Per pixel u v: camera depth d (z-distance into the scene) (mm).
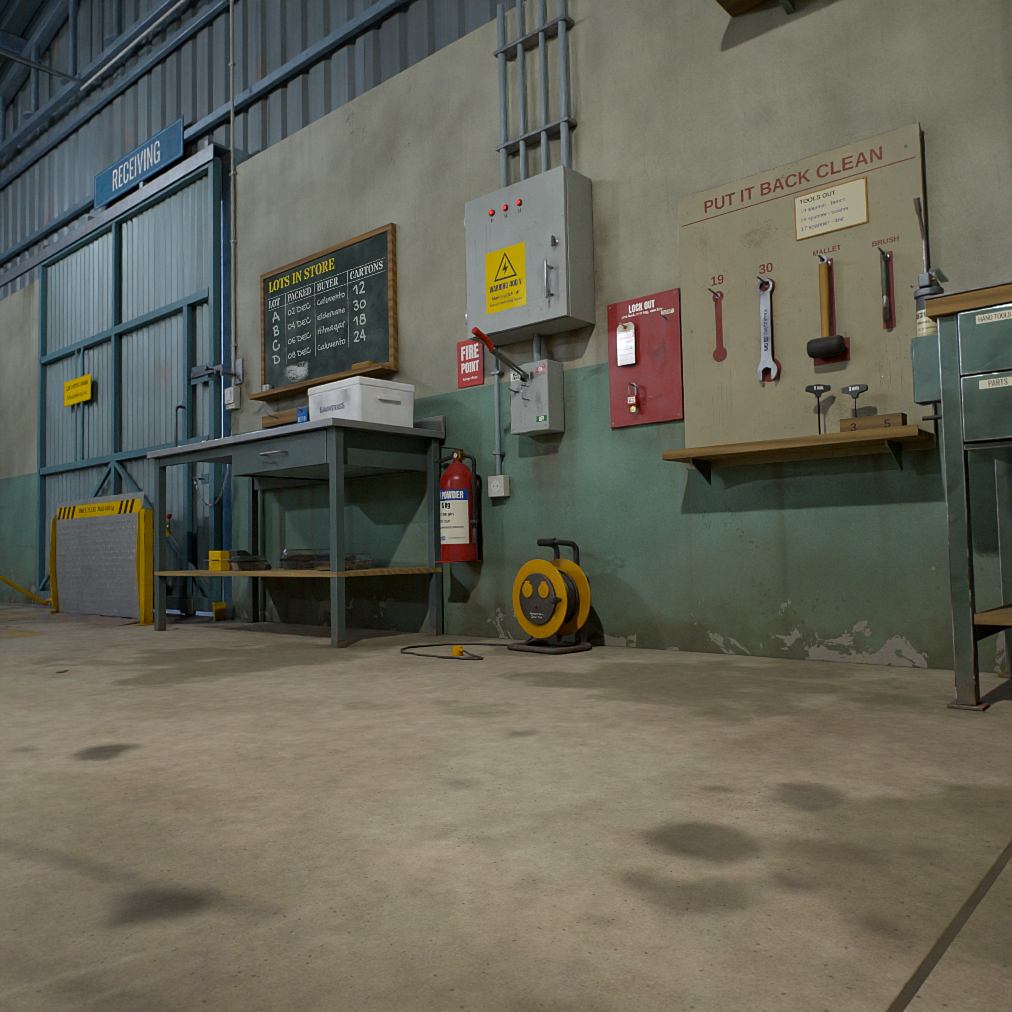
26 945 795
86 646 3475
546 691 2143
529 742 1583
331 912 853
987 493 2312
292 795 1269
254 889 916
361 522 4050
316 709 1964
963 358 1818
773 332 2682
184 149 5534
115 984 719
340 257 4174
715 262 2821
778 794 1221
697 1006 665
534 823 1116
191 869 978
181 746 1612
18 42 7048
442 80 3764
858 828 1069
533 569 3014
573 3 3293
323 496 4250
